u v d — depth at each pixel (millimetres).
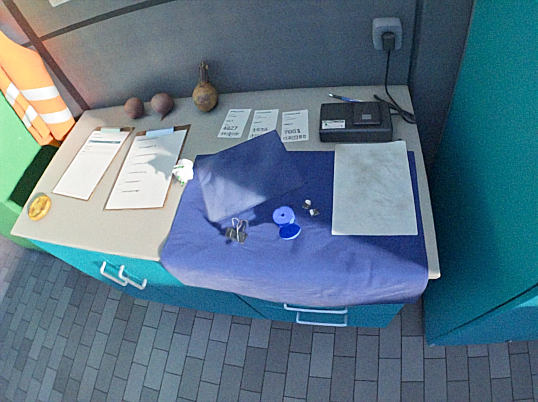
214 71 996
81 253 879
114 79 1062
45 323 1560
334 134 806
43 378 1338
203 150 909
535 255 451
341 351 1281
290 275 636
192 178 847
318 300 683
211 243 708
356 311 964
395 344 1253
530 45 448
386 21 751
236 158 859
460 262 847
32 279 1780
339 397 1156
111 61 991
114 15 836
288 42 877
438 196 1125
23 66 940
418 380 1134
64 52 964
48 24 862
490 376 1065
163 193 828
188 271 703
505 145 581
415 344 1233
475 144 753
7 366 1390
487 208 675
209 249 697
